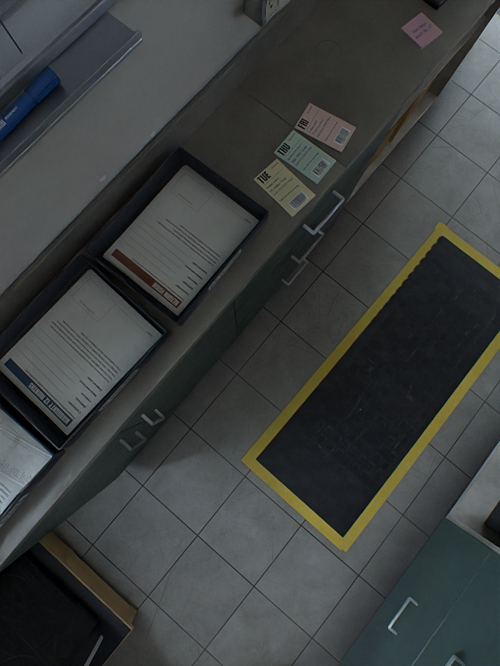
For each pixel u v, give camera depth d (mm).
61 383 706
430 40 836
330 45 838
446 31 848
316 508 1534
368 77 826
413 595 1282
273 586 1490
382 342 1642
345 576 1500
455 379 1623
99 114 575
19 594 1191
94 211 706
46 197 603
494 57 1876
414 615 1218
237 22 690
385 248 1712
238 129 802
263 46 788
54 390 703
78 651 1169
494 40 1892
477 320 1664
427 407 1602
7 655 1007
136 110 635
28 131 426
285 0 763
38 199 592
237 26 698
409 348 1639
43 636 1128
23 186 551
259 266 757
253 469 1555
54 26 419
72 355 714
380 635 1277
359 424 1587
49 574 1346
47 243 682
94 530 1512
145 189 743
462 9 858
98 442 700
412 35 837
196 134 799
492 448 1580
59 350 715
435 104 1829
